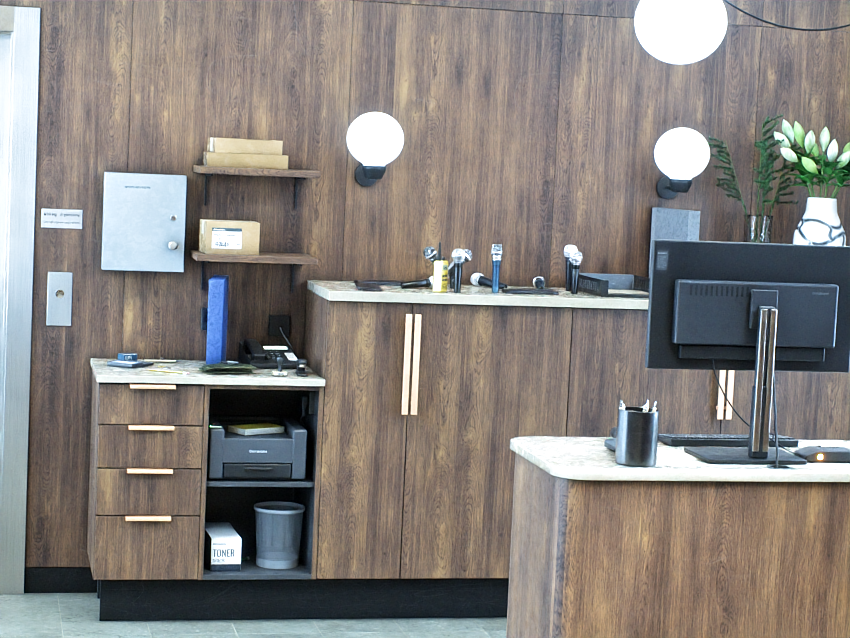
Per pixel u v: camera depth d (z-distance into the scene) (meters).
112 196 7.085
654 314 4.930
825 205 7.467
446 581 7.153
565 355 7.095
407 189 7.413
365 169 7.191
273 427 7.032
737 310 4.944
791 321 4.979
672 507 4.778
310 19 7.266
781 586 4.864
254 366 6.964
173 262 7.158
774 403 4.976
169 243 7.119
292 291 7.339
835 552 4.887
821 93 7.748
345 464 6.952
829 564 4.887
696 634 4.825
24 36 7.028
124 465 6.776
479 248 7.499
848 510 4.884
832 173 7.403
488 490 7.081
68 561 7.266
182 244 7.158
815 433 7.346
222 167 6.987
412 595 7.129
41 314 7.154
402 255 7.434
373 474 6.978
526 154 7.503
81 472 7.244
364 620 7.071
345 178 7.355
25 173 7.077
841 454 5.000
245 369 6.949
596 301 7.080
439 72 7.395
